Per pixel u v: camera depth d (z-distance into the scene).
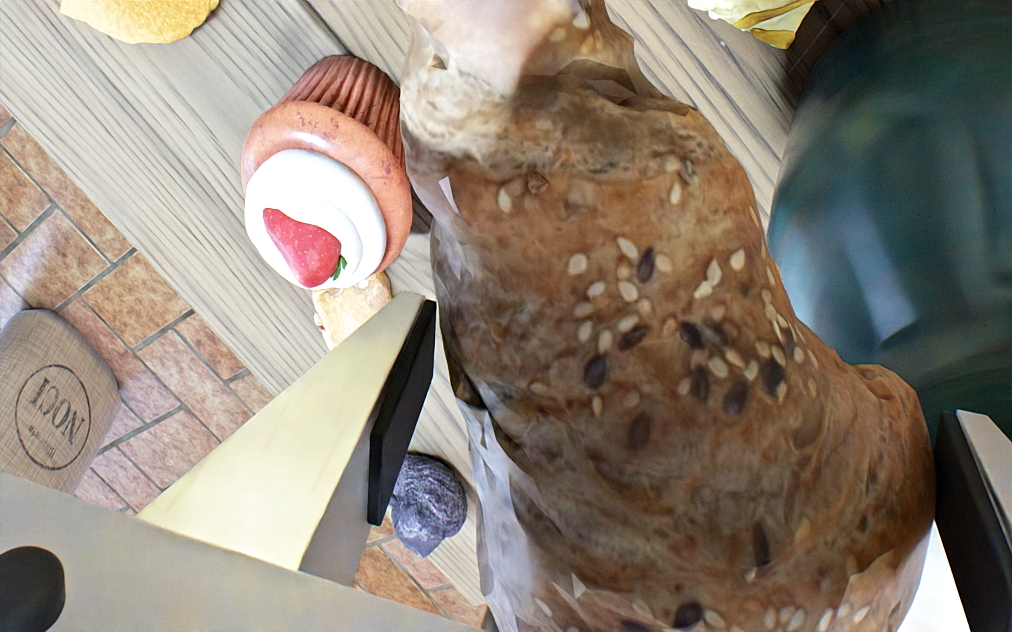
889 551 0.118
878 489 0.120
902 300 0.261
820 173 0.292
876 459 0.123
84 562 0.069
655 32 0.365
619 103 0.128
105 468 2.364
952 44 0.281
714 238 0.121
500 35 0.125
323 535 0.108
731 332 0.119
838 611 0.116
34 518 0.073
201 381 2.026
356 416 0.125
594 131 0.122
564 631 0.127
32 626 0.063
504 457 0.130
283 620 0.065
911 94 0.276
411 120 0.136
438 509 0.519
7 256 2.055
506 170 0.124
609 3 0.366
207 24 0.443
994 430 0.127
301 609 0.066
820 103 0.312
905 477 0.124
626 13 0.365
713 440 0.117
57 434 1.963
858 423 0.124
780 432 0.118
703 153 0.124
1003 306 0.242
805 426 0.119
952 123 0.264
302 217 0.375
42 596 0.064
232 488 0.111
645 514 0.119
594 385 0.121
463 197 0.126
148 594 0.067
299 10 0.421
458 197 0.127
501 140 0.125
